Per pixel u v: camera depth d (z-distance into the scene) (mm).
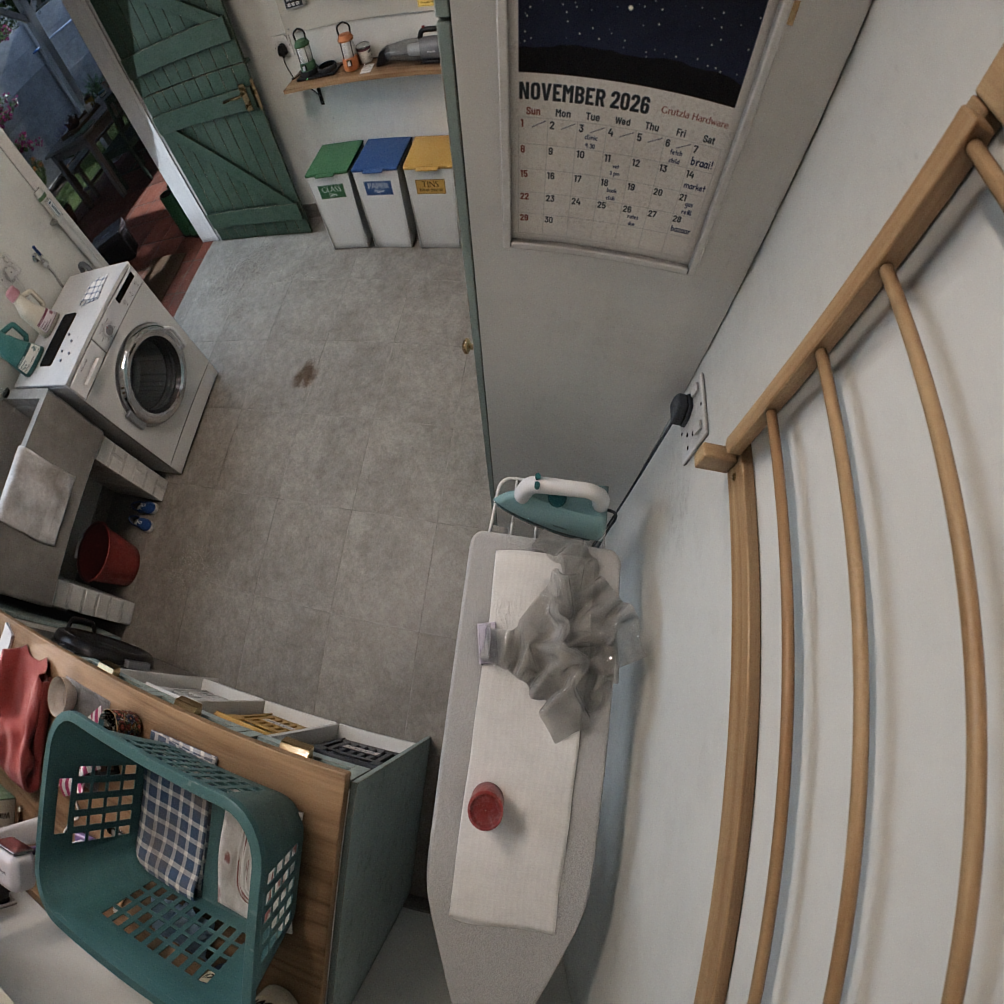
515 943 691
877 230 267
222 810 757
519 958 681
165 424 1854
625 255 557
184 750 789
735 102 339
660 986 488
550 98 388
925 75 174
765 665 435
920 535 231
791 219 412
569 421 1001
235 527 1931
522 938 694
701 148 398
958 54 138
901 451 255
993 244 152
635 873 719
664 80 343
